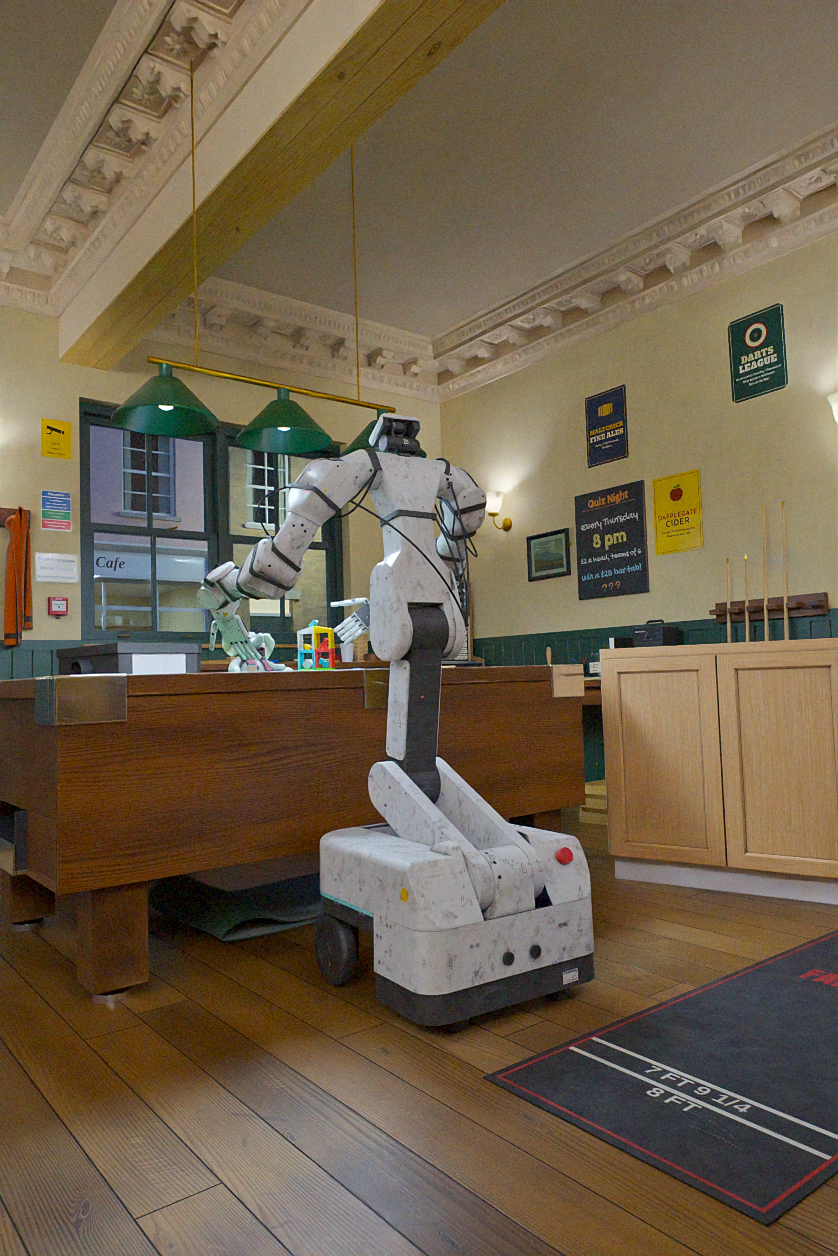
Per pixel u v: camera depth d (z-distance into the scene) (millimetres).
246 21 2689
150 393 2716
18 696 2322
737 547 4275
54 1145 1490
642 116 3513
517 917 1960
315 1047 1850
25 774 2292
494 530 5682
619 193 4068
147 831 2170
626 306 4779
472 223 4293
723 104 3456
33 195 3844
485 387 5769
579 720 3186
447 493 2458
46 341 4507
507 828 2124
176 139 3181
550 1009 2018
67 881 2046
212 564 5104
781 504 4071
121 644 3490
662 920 2710
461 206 4135
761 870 2965
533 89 3330
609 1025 1907
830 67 3266
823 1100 1552
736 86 3353
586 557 5025
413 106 3406
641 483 4720
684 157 3802
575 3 2913
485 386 5770
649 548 4695
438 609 2334
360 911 2056
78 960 2200
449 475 2428
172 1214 1284
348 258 4607
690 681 3066
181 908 2779
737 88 3364
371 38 2329
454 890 1914
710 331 4413
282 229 4293
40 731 2179
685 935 2550
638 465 4761
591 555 4995
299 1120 1545
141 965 2179
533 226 4340
